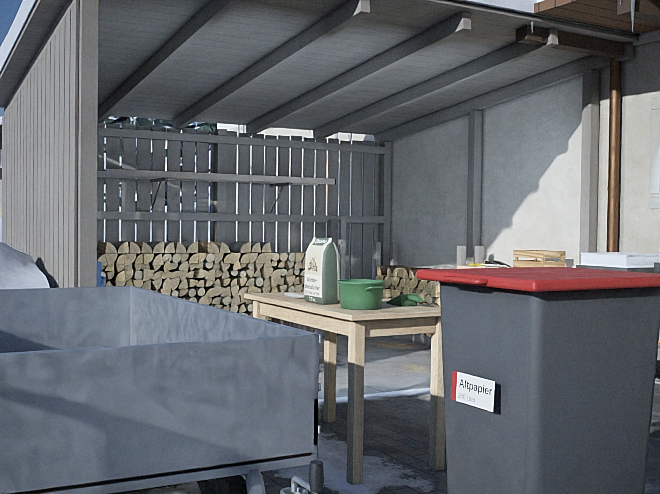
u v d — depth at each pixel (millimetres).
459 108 8183
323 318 3939
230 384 2295
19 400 2016
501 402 2417
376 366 6790
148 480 2186
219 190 8383
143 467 2178
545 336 2293
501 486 2433
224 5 4948
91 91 4678
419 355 7393
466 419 2566
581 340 2365
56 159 5160
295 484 1754
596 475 2441
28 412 2027
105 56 6204
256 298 4485
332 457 4109
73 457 2086
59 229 5080
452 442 2635
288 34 5885
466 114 8167
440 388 3899
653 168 6241
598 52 6272
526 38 5873
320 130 9016
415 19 5674
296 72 6867
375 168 9426
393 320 3773
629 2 5061
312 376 2424
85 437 2099
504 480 2420
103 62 6352
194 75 6825
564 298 2318
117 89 7128
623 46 6368
